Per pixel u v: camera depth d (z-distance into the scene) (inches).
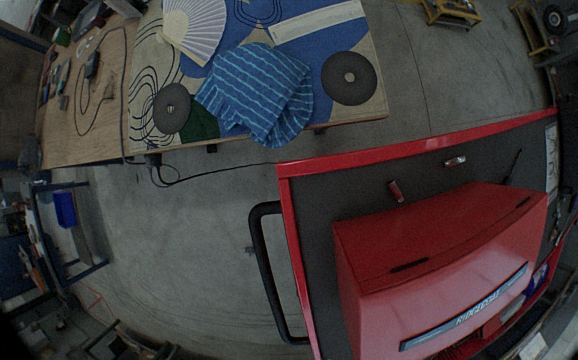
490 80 52.22
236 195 49.81
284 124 14.94
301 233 10.21
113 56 16.14
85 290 44.11
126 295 45.77
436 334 3.64
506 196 6.12
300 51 15.84
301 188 10.40
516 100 51.74
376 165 10.47
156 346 43.04
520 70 52.85
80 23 16.69
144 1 16.16
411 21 53.47
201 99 15.01
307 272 10.02
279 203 13.50
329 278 9.98
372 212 10.28
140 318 44.76
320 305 9.81
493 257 3.95
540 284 12.12
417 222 7.56
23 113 12.31
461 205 7.53
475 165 10.41
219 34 15.71
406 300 3.94
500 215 5.02
